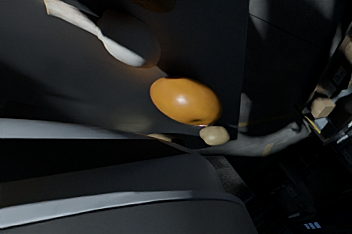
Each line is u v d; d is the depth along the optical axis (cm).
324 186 552.1
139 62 11.4
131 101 16.1
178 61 15.8
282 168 432.6
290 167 451.9
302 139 419.1
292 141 363.0
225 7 14.7
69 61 11.3
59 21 9.7
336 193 574.2
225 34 16.6
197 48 16.0
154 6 9.5
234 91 24.2
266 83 130.1
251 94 129.3
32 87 11.2
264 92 138.6
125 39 10.2
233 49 18.5
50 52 10.5
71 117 14.0
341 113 230.3
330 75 159.5
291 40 109.3
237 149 201.3
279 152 369.6
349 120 154.8
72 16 9.2
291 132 296.8
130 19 10.4
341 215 324.2
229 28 16.4
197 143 29.0
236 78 22.4
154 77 15.6
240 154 221.9
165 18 12.7
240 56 19.9
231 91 23.8
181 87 15.1
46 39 10.0
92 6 10.1
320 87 171.4
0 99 10.7
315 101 184.3
